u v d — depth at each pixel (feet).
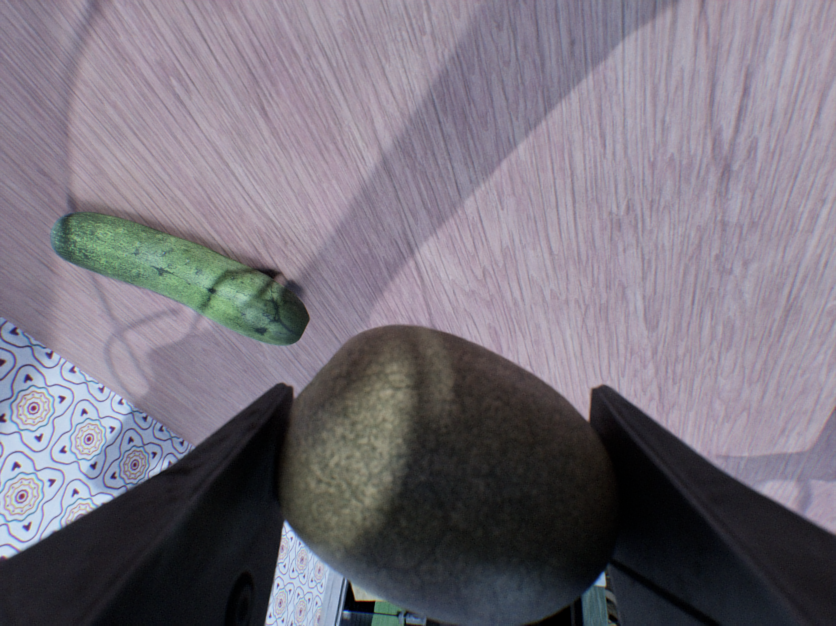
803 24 0.713
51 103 0.973
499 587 0.209
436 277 1.212
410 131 0.917
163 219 1.179
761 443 1.620
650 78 0.793
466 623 0.228
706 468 0.206
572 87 0.818
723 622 0.171
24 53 0.900
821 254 1.014
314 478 0.218
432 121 0.896
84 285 1.428
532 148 0.912
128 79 0.911
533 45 0.776
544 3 0.731
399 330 0.264
